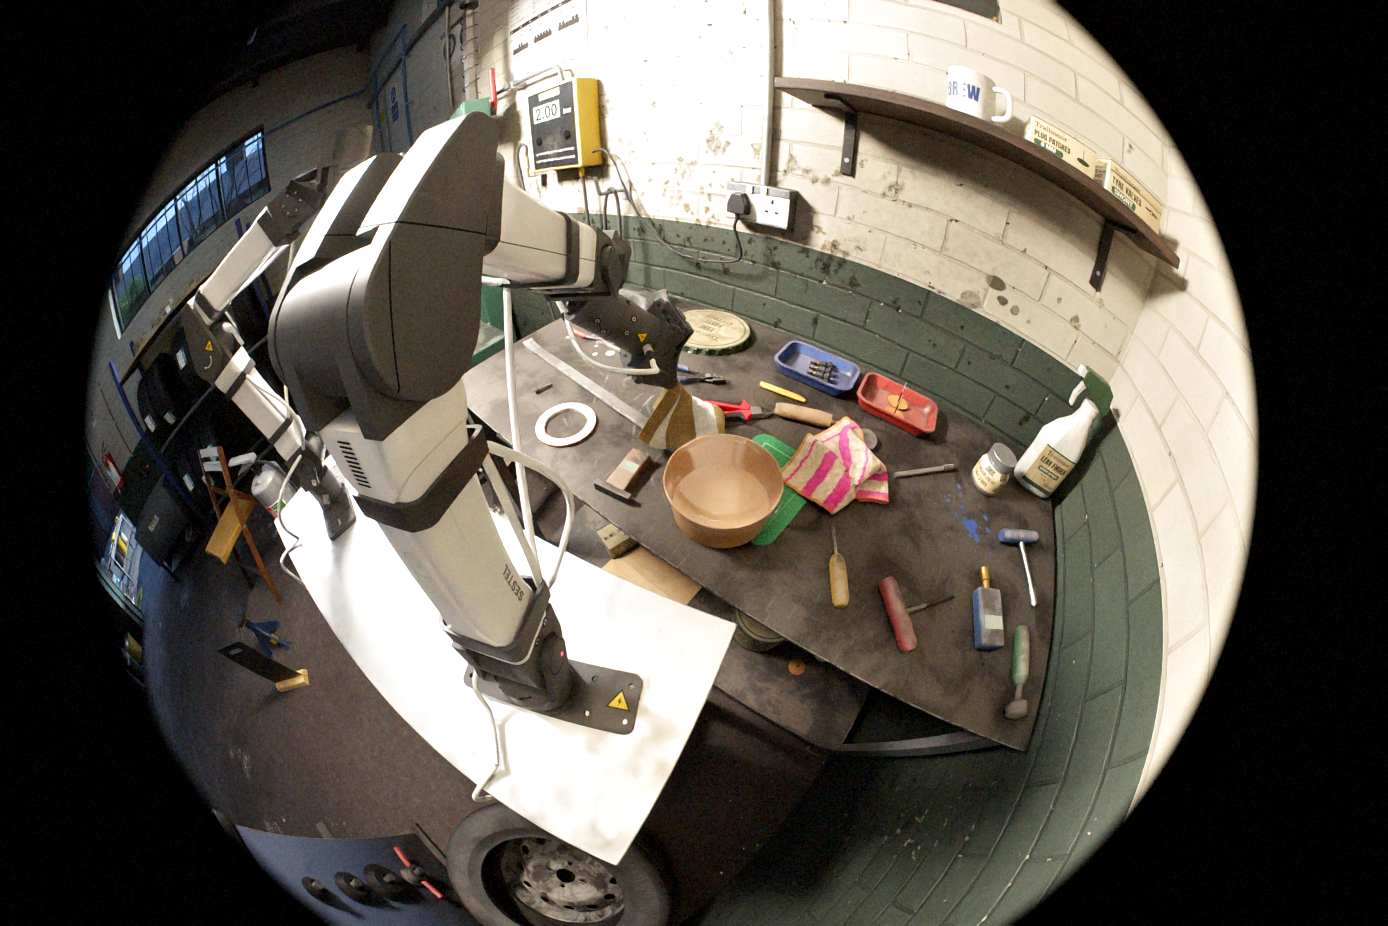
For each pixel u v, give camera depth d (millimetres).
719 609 1079
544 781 249
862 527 462
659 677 339
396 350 91
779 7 310
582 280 279
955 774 300
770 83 452
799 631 370
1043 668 257
